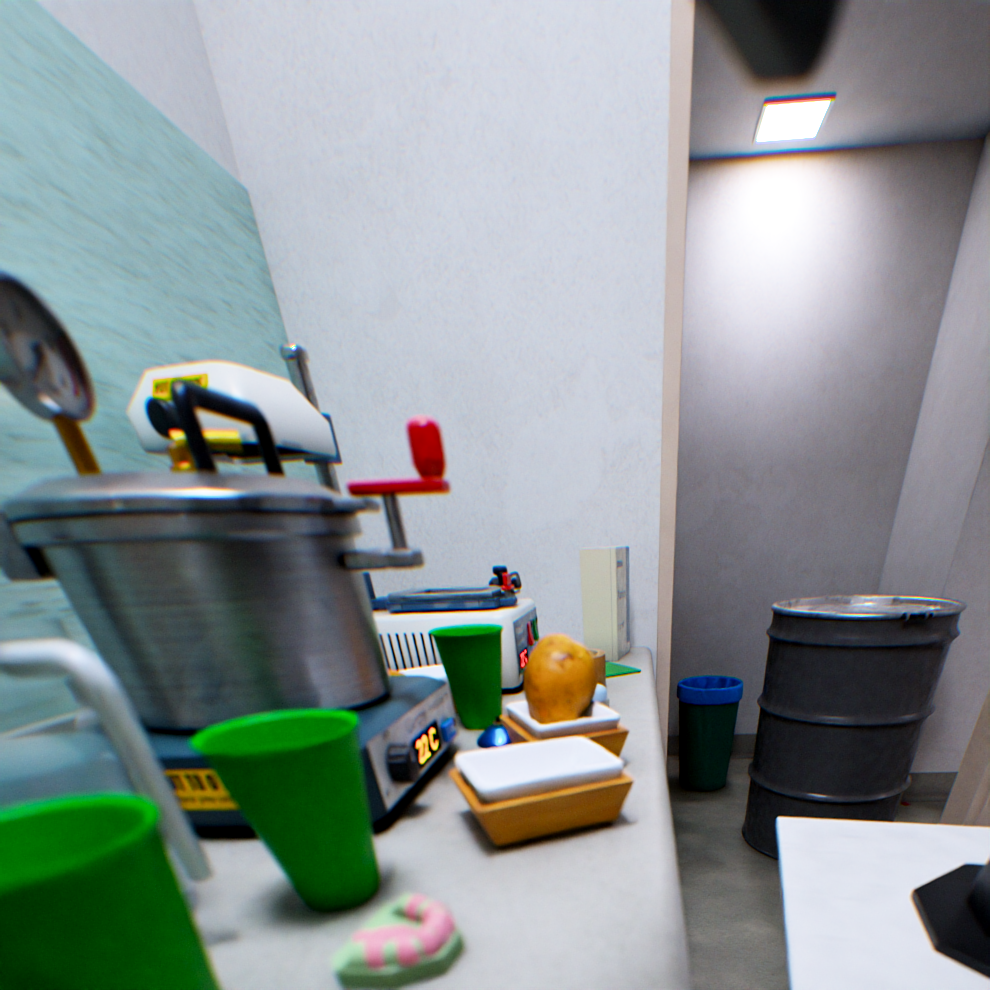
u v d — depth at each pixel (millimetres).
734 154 1933
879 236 2040
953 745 2514
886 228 2028
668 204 785
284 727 326
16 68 499
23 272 505
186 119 693
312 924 331
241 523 339
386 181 786
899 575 2505
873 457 2423
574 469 974
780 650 1874
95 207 571
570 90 732
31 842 216
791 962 424
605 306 852
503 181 781
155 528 323
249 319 798
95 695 233
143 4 633
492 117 748
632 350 880
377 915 313
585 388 909
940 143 1908
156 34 650
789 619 1795
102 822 222
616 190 782
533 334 873
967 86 1675
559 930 318
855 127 1827
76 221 552
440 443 368
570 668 511
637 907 335
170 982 216
